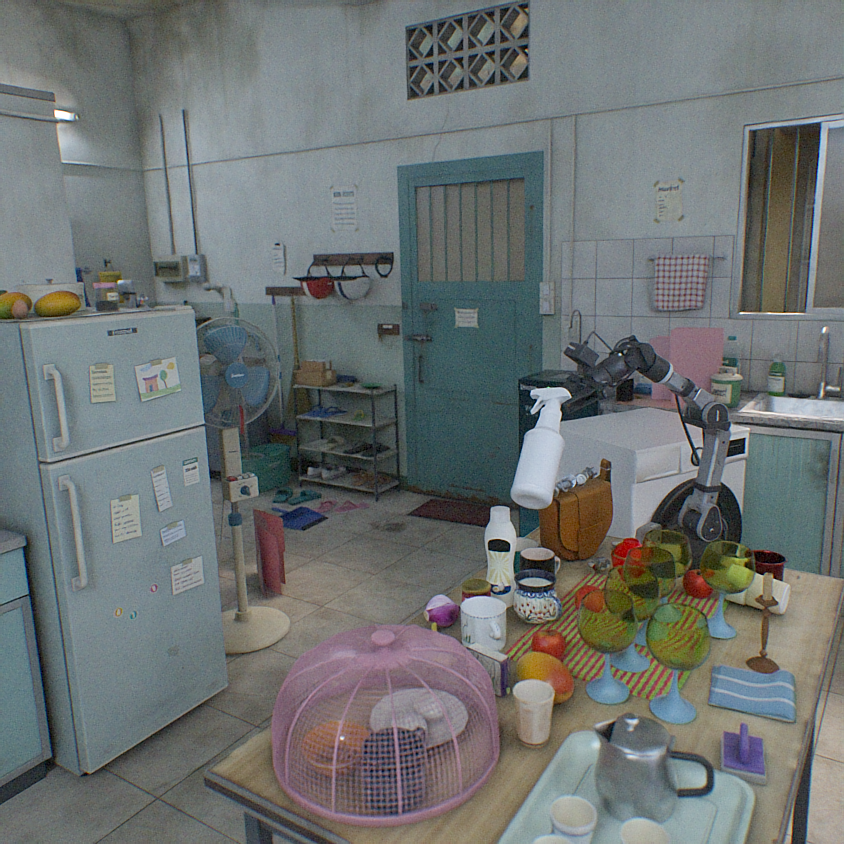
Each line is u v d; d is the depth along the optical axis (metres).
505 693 1.399
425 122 4.491
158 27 5.532
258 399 3.055
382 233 4.808
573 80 3.971
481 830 1.081
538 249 4.250
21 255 2.602
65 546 2.134
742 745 1.173
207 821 2.159
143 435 2.314
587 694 1.401
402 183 4.653
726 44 3.556
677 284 3.793
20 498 2.189
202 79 5.395
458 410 4.755
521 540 1.965
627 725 1.101
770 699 1.351
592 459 2.898
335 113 4.829
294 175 5.108
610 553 2.046
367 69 4.639
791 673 1.422
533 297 4.322
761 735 1.274
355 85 4.708
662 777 1.067
